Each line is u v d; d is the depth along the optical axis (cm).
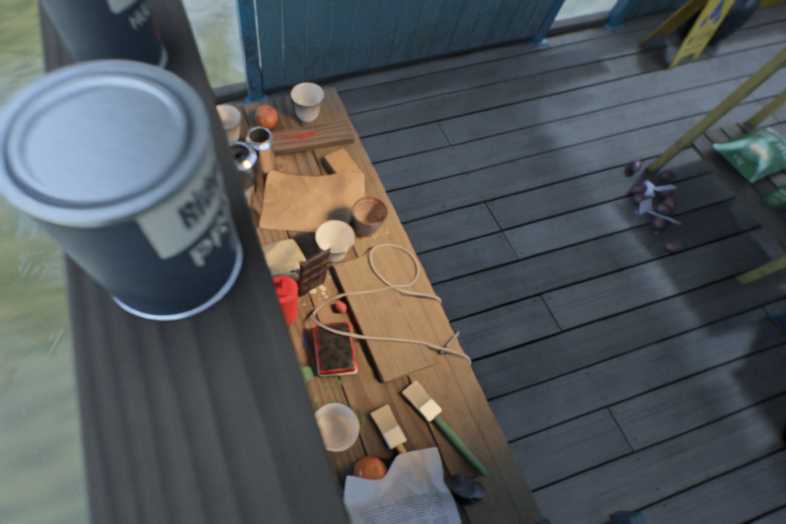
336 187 106.5
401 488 79.7
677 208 216.1
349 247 93.7
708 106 247.3
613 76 255.9
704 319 190.5
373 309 92.7
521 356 181.0
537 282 196.0
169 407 25.0
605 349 183.3
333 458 81.8
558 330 186.5
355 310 92.5
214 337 26.9
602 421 170.6
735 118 244.0
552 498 158.4
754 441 169.0
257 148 98.9
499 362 179.6
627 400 174.5
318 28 211.7
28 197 17.1
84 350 26.3
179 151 18.1
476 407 86.6
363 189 106.2
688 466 164.4
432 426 84.8
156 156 18.2
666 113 243.9
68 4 29.2
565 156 228.2
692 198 219.0
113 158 18.1
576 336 185.4
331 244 100.6
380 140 229.5
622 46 267.8
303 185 108.4
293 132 113.4
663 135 236.8
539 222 210.2
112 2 29.8
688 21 266.3
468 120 237.6
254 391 25.6
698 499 159.5
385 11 214.8
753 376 180.0
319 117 118.7
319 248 95.9
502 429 168.1
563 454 164.9
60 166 17.8
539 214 212.0
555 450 165.4
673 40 271.6
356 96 242.6
